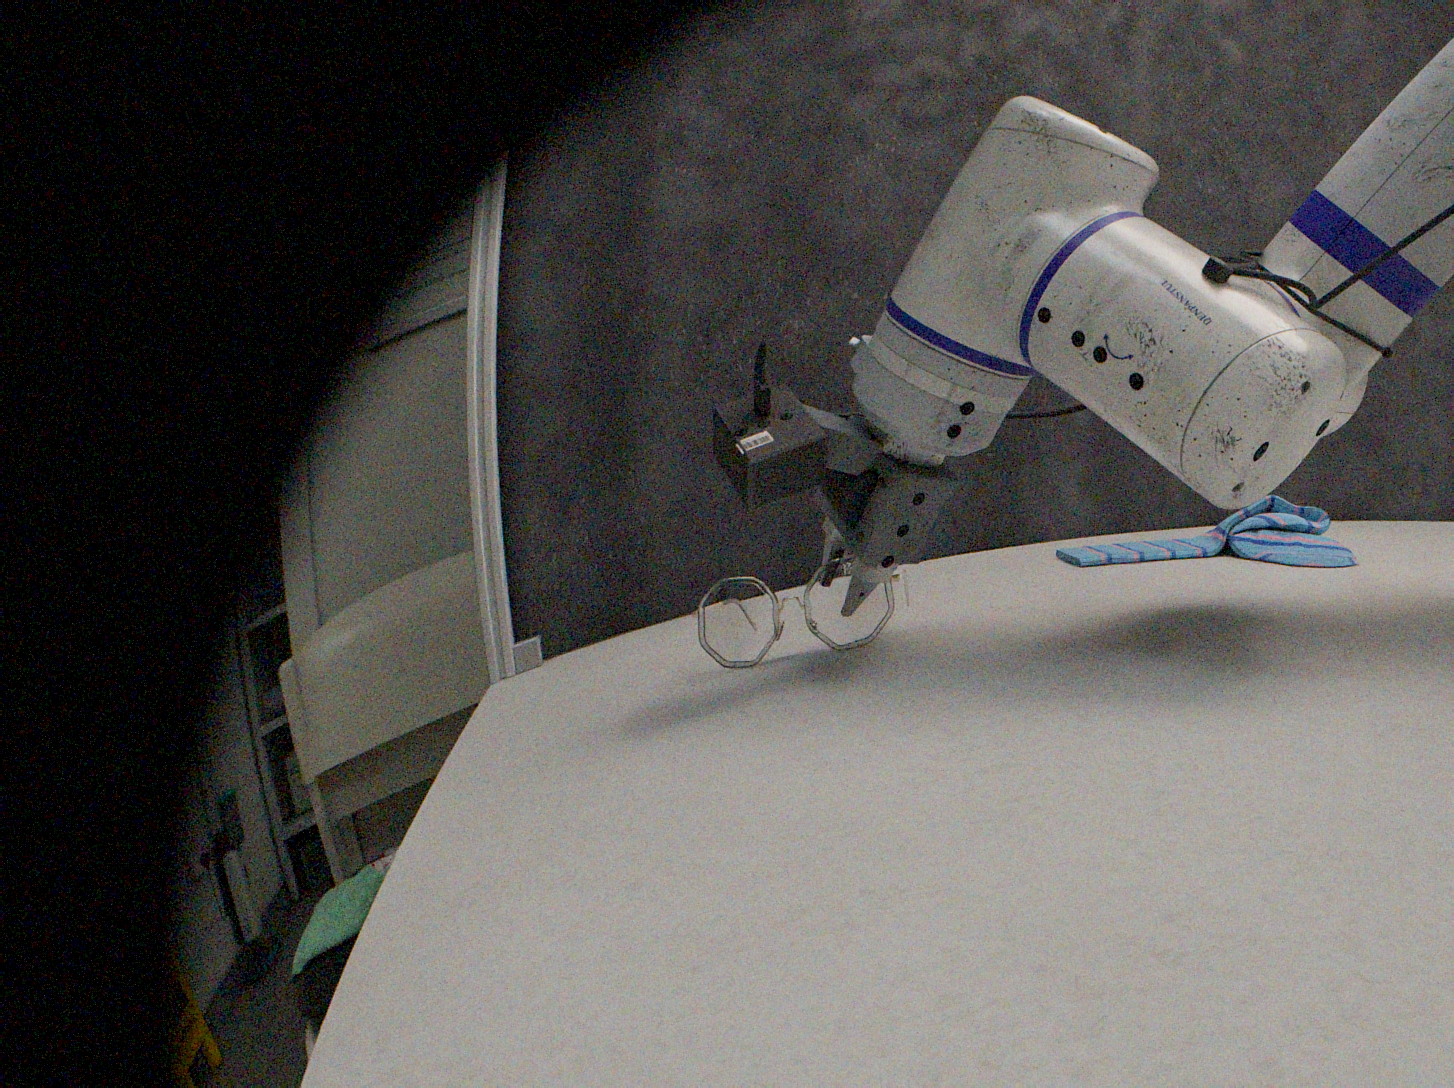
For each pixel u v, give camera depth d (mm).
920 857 298
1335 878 286
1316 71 875
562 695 570
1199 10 756
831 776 366
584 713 510
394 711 916
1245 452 391
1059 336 391
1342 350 483
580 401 641
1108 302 373
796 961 246
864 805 338
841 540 536
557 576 707
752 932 259
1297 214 447
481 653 981
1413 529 1178
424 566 955
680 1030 218
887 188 707
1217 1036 219
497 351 552
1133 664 500
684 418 716
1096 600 669
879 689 478
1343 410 544
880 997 231
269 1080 1397
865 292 754
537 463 639
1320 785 349
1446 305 1170
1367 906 271
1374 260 402
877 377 431
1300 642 549
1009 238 372
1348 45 869
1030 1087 203
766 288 699
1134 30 733
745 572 834
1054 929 259
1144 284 368
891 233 737
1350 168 413
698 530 782
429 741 1012
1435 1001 231
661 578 773
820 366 769
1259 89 850
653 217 580
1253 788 346
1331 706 436
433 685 948
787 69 569
